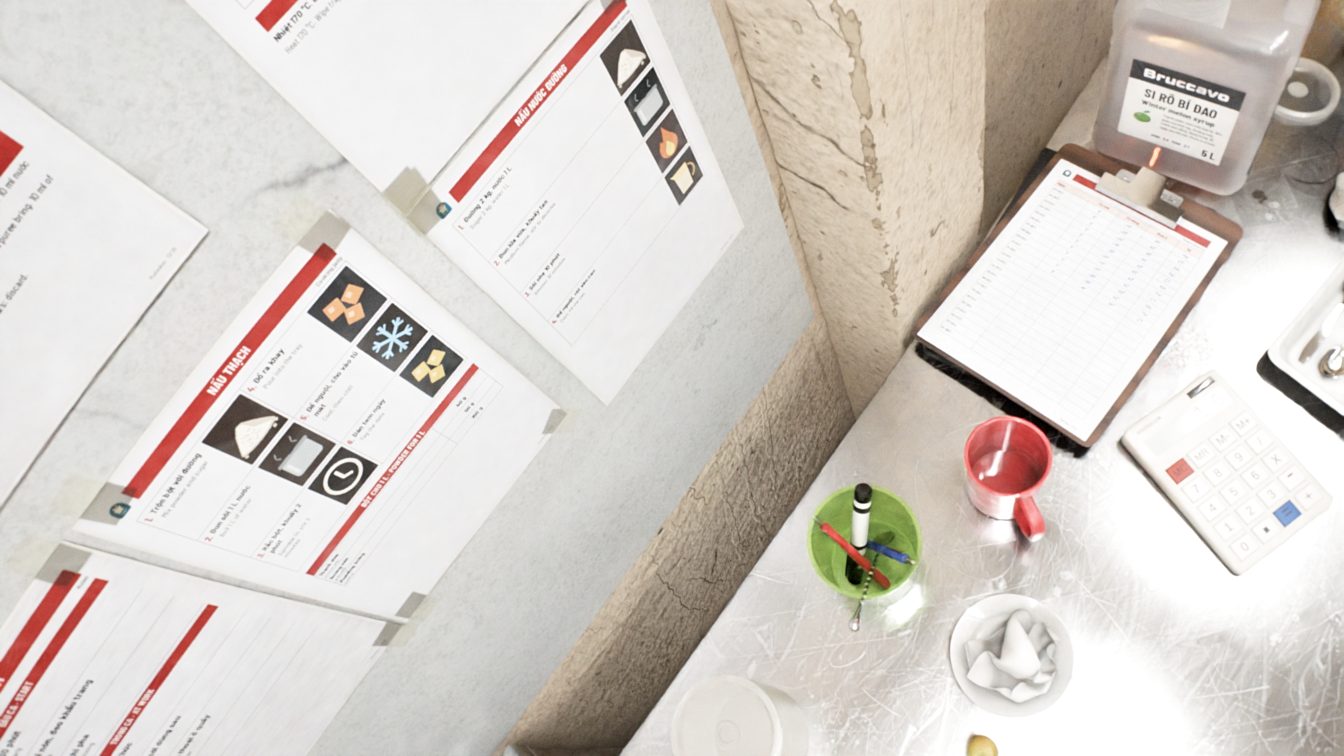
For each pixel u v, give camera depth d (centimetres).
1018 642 71.1
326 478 50.5
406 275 48.1
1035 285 87.3
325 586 55.0
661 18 54.2
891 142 64.5
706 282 75.4
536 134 50.4
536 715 93.5
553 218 55.2
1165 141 85.5
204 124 34.8
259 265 40.4
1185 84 77.4
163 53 32.0
